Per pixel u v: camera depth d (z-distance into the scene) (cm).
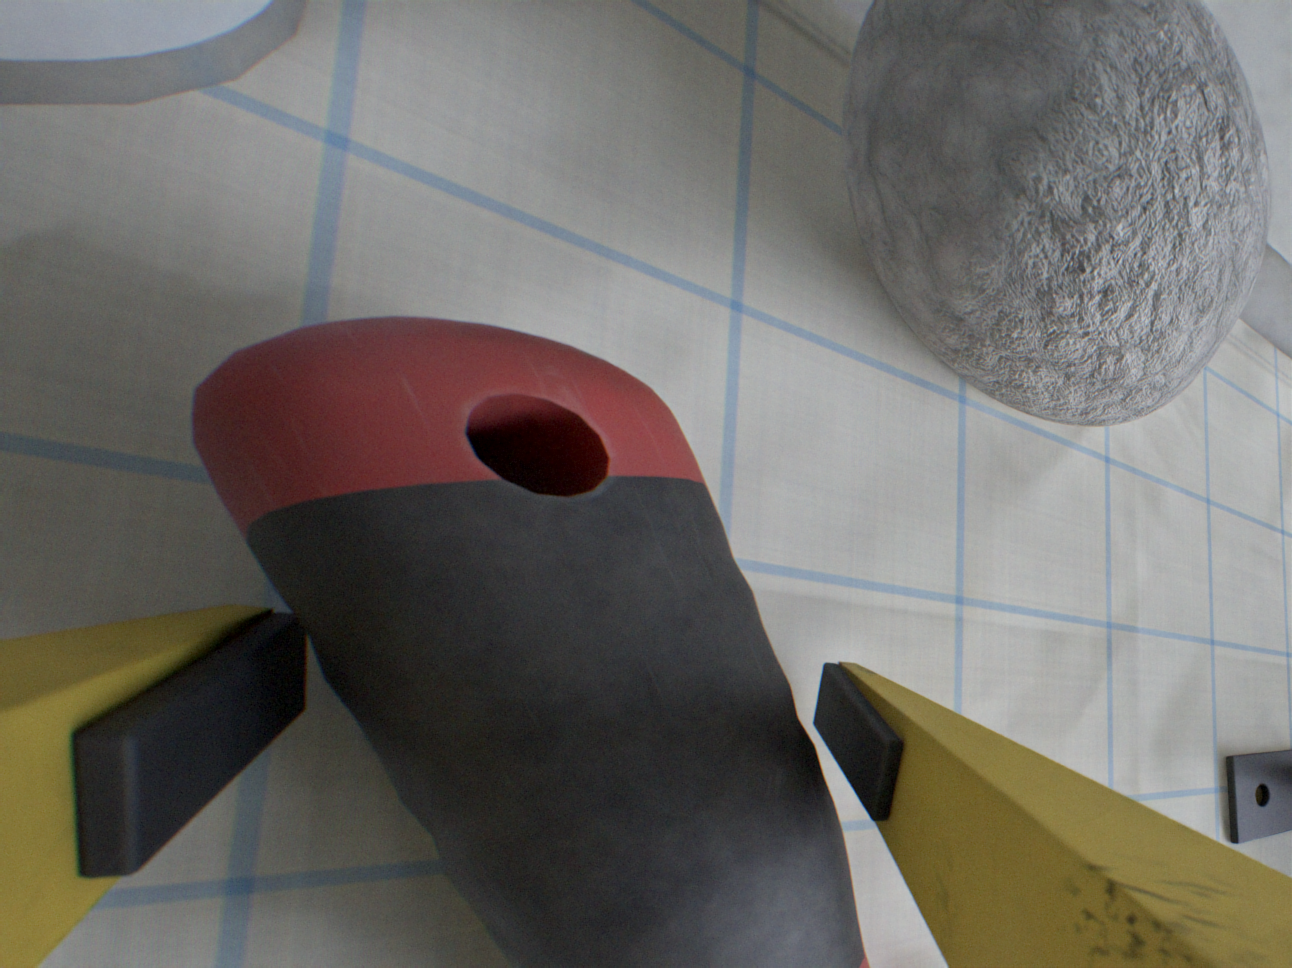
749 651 6.9
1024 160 7.3
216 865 6.0
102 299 5.8
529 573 5.4
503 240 7.8
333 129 6.9
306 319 6.6
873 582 10.7
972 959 5.6
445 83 7.5
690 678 6.3
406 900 6.8
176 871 5.8
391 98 7.2
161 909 5.7
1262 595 19.0
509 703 5.3
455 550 5.1
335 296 6.8
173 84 6.1
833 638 10.1
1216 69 8.1
